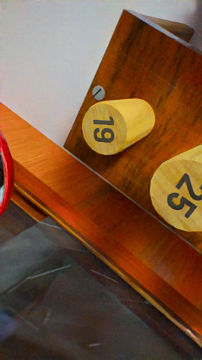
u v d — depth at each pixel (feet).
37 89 0.833
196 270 0.689
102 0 0.701
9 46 0.838
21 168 0.723
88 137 0.420
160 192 0.375
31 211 0.733
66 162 0.799
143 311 0.653
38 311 0.866
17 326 0.919
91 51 0.740
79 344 0.826
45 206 0.711
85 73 0.761
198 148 0.401
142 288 0.647
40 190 0.715
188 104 0.442
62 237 0.711
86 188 0.751
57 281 0.808
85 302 0.783
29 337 0.907
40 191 0.715
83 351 0.825
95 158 0.531
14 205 0.771
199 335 0.620
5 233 0.850
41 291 0.794
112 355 0.784
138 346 0.742
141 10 0.670
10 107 0.888
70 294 0.799
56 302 0.828
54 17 0.761
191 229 0.370
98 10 0.710
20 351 0.938
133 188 0.513
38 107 0.846
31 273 0.805
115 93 0.486
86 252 0.706
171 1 0.641
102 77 0.489
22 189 0.723
